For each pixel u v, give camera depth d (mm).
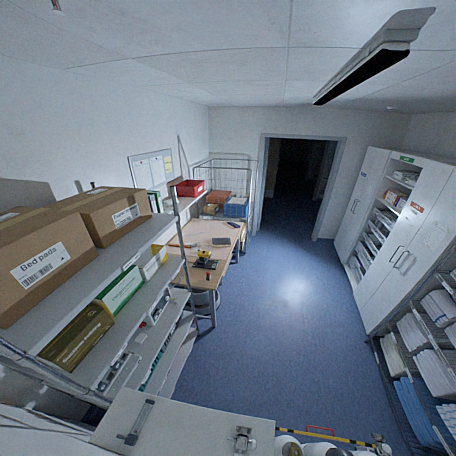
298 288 2653
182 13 442
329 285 2695
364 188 2571
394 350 1512
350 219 2923
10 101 683
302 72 979
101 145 1195
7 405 725
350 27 482
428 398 1147
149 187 1776
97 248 826
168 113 1852
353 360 1723
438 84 932
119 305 918
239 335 2018
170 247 2177
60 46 591
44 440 400
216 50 708
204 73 1051
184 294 1519
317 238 3734
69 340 646
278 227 4283
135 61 807
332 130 2667
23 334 446
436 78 841
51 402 986
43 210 661
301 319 2196
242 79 1188
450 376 1020
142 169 1634
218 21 484
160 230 980
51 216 615
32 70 721
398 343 1557
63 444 418
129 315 905
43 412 938
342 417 1291
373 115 2447
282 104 2399
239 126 2874
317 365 1700
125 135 1377
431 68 725
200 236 2400
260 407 1385
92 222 746
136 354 1068
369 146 2512
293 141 12175
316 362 1728
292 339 1966
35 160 840
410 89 1111
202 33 559
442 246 1209
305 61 802
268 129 2826
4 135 697
